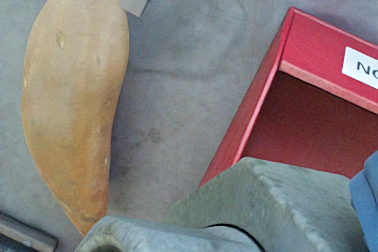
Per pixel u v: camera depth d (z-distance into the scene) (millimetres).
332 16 475
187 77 519
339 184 142
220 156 494
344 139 513
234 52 502
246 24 490
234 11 487
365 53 466
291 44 446
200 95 524
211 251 125
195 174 559
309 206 128
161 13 499
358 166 521
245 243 130
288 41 447
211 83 517
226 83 515
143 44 513
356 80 442
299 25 463
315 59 444
